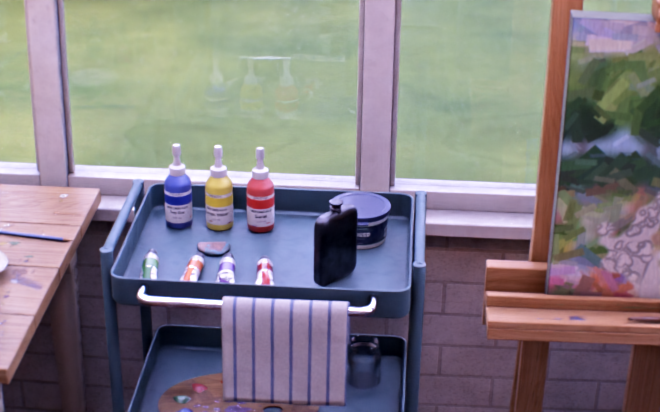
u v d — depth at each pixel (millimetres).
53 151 2613
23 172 2651
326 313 2077
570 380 2737
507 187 2618
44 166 2629
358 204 2371
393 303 2126
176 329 2609
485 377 2747
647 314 2153
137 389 2402
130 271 2265
